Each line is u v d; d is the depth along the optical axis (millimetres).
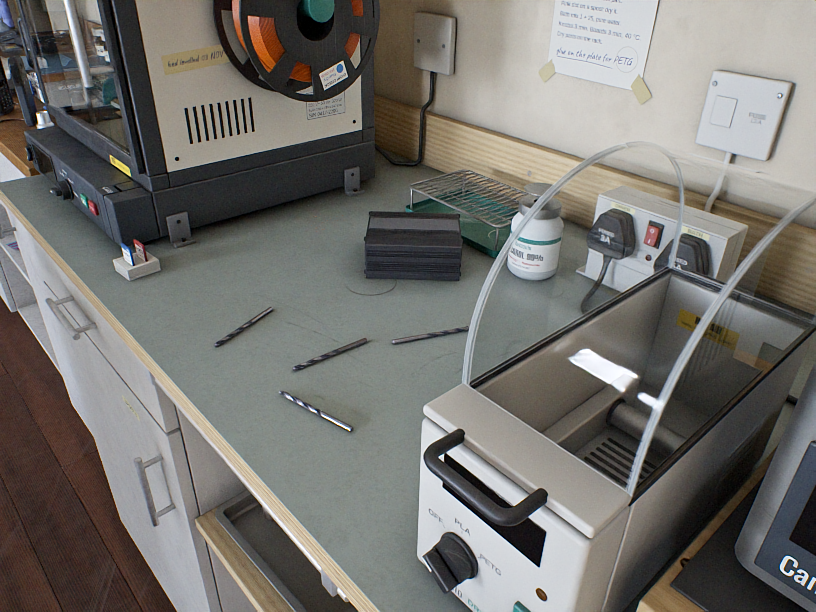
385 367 621
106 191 795
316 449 523
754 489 395
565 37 858
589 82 857
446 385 599
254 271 781
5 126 1276
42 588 1395
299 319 691
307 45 774
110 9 693
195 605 1062
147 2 706
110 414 1055
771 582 319
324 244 850
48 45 961
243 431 540
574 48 853
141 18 709
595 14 814
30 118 1264
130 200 781
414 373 614
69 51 1962
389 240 751
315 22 810
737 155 745
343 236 872
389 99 1166
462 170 979
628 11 780
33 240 1045
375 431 543
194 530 889
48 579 1417
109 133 997
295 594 780
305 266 795
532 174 956
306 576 801
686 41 745
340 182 991
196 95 785
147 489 855
